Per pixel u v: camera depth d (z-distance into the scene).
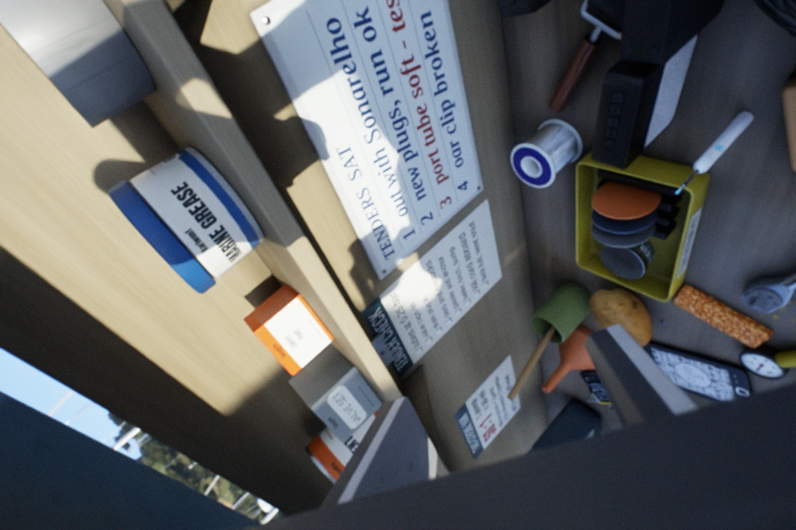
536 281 0.959
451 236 0.722
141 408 0.492
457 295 0.809
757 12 0.390
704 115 0.479
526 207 0.816
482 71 0.611
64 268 0.386
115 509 0.485
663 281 0.670
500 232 0.814
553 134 0.619
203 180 0.310
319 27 0.432
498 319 0.955
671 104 0.478
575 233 0.762
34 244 0.365
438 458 0.635
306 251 0.328
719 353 0.694
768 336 0.589
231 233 0.323
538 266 0.915
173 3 0.245
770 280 0.535
